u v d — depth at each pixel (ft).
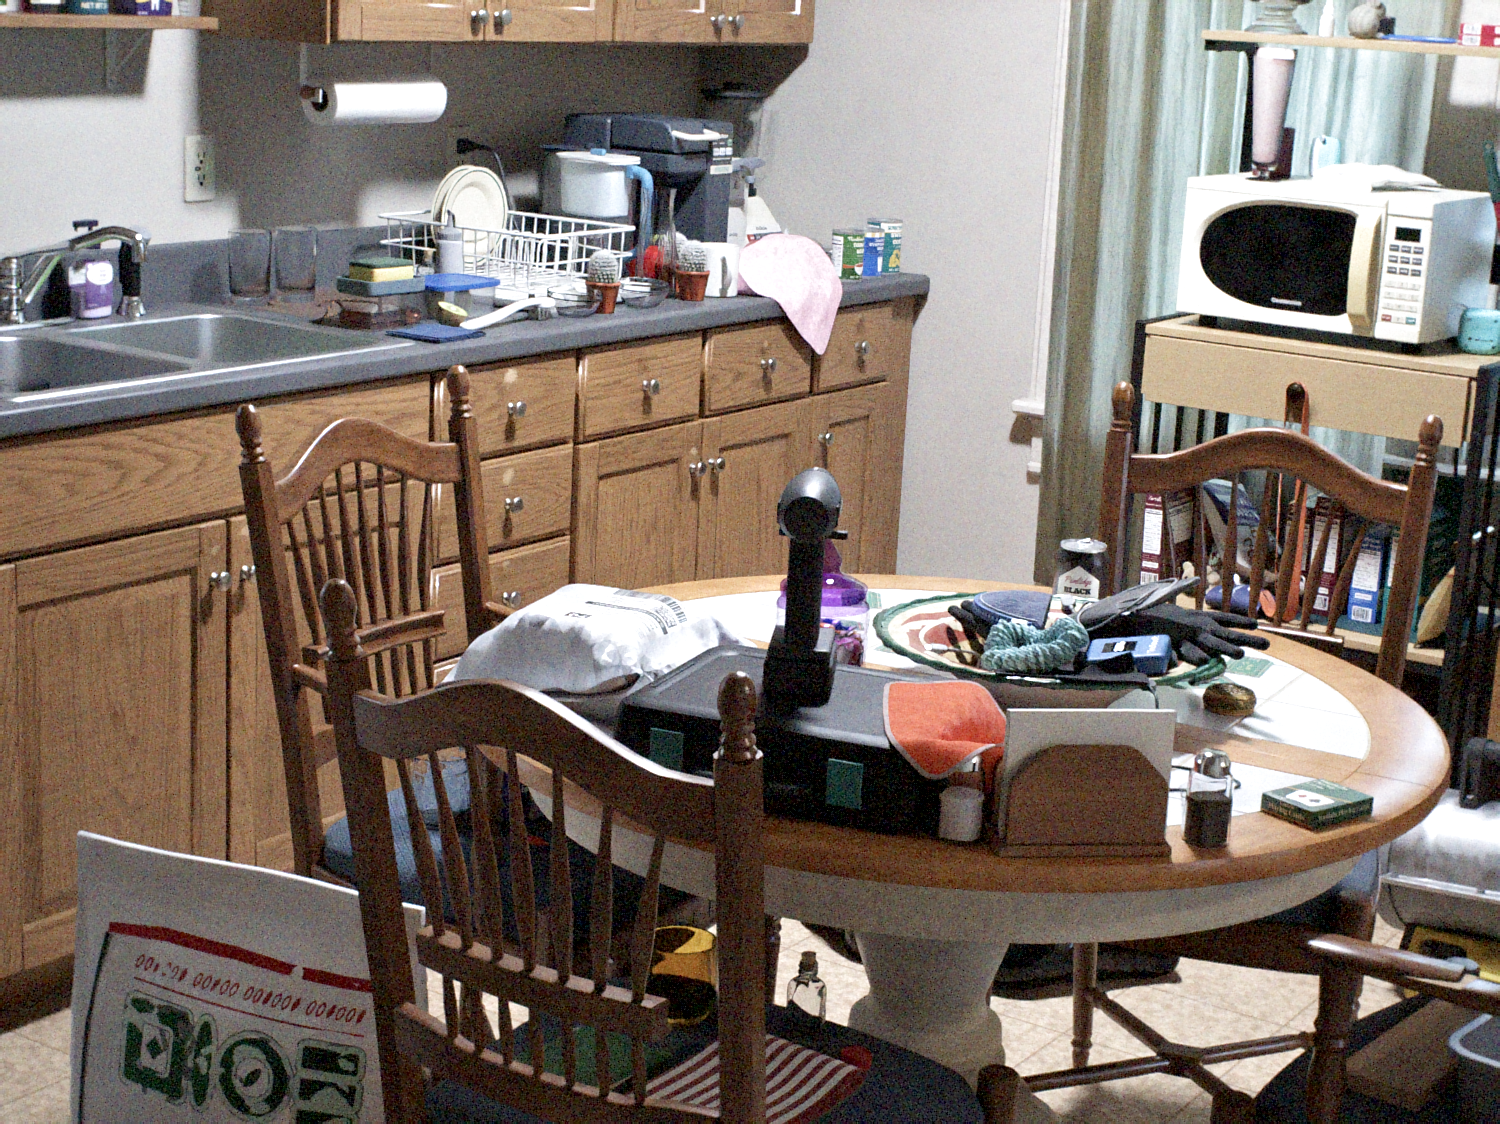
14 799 11.298
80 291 13.319
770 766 7.635
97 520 11.423
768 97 17.864
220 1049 8.106
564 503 14.331
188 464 11.834
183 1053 8.164
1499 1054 8.127
